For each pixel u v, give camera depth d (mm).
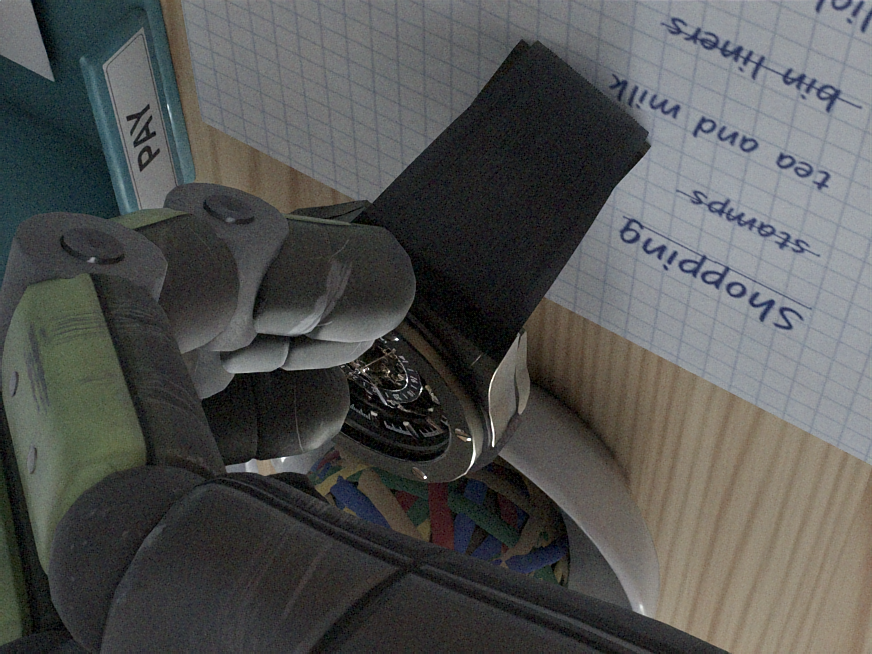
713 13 230
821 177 241
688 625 365
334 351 197
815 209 247
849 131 231
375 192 311
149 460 130
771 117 238
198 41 307
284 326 176
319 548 120
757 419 294
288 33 290
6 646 138
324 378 211
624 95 252
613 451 330
